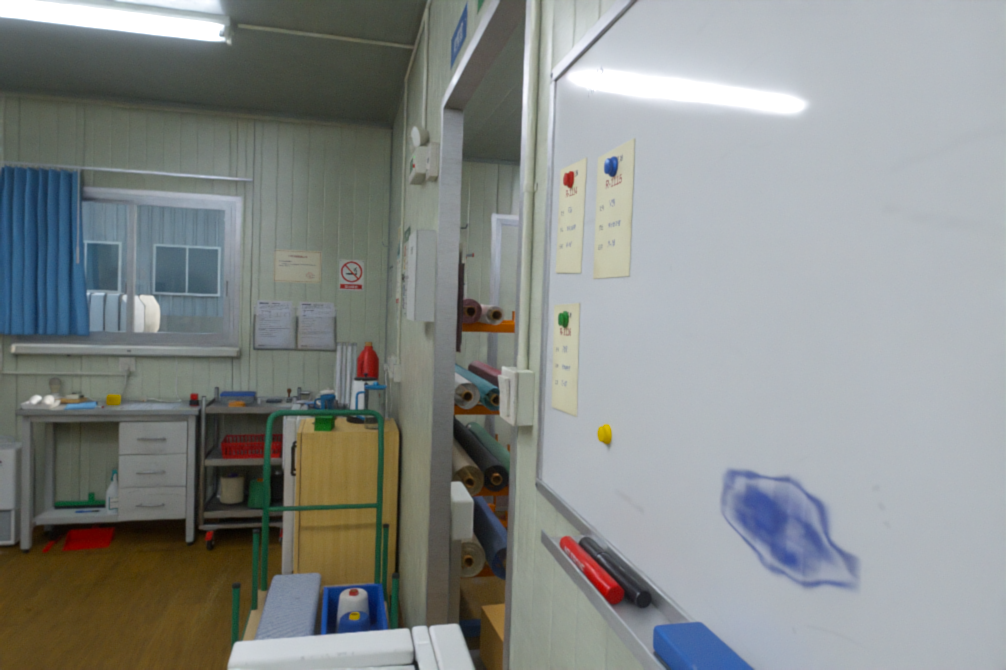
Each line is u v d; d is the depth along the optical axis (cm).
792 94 44.0
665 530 59.4
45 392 400.2
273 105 409.3
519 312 108.2
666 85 61.4
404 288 326.7
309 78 356.3
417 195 280.9
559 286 90.2
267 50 317.7
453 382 215.3
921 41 34.2
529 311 108.7
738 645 48.2
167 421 382.9
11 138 390.6
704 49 55.0
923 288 33.7
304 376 434.4
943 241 32.6
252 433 428.4
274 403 414.2
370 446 311.4
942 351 32.5
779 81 45.4
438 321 213.4
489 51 162.2
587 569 64.4
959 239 31.8
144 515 381.7
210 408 378.7
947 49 32.7
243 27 287.2
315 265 432.9
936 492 32.6
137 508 380.7
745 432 48.1
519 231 115.0
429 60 251.9
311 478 305.8
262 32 296.2
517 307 115.0
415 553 254.3
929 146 33.6
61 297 388.2
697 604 53.8
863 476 37.2
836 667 38.8
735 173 50.2
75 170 391.3
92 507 396.9
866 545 36.9
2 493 372.9
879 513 36.0
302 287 431.8
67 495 405.2
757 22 48.0
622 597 59.8
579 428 81.3
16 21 293.5
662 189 61.7
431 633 100.7
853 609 37.7
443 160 211.6
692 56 56.9
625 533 67.6
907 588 34.1
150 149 407.9
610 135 74.1
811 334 41.6
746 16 49.3
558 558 70.4
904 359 34.7
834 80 40.2
